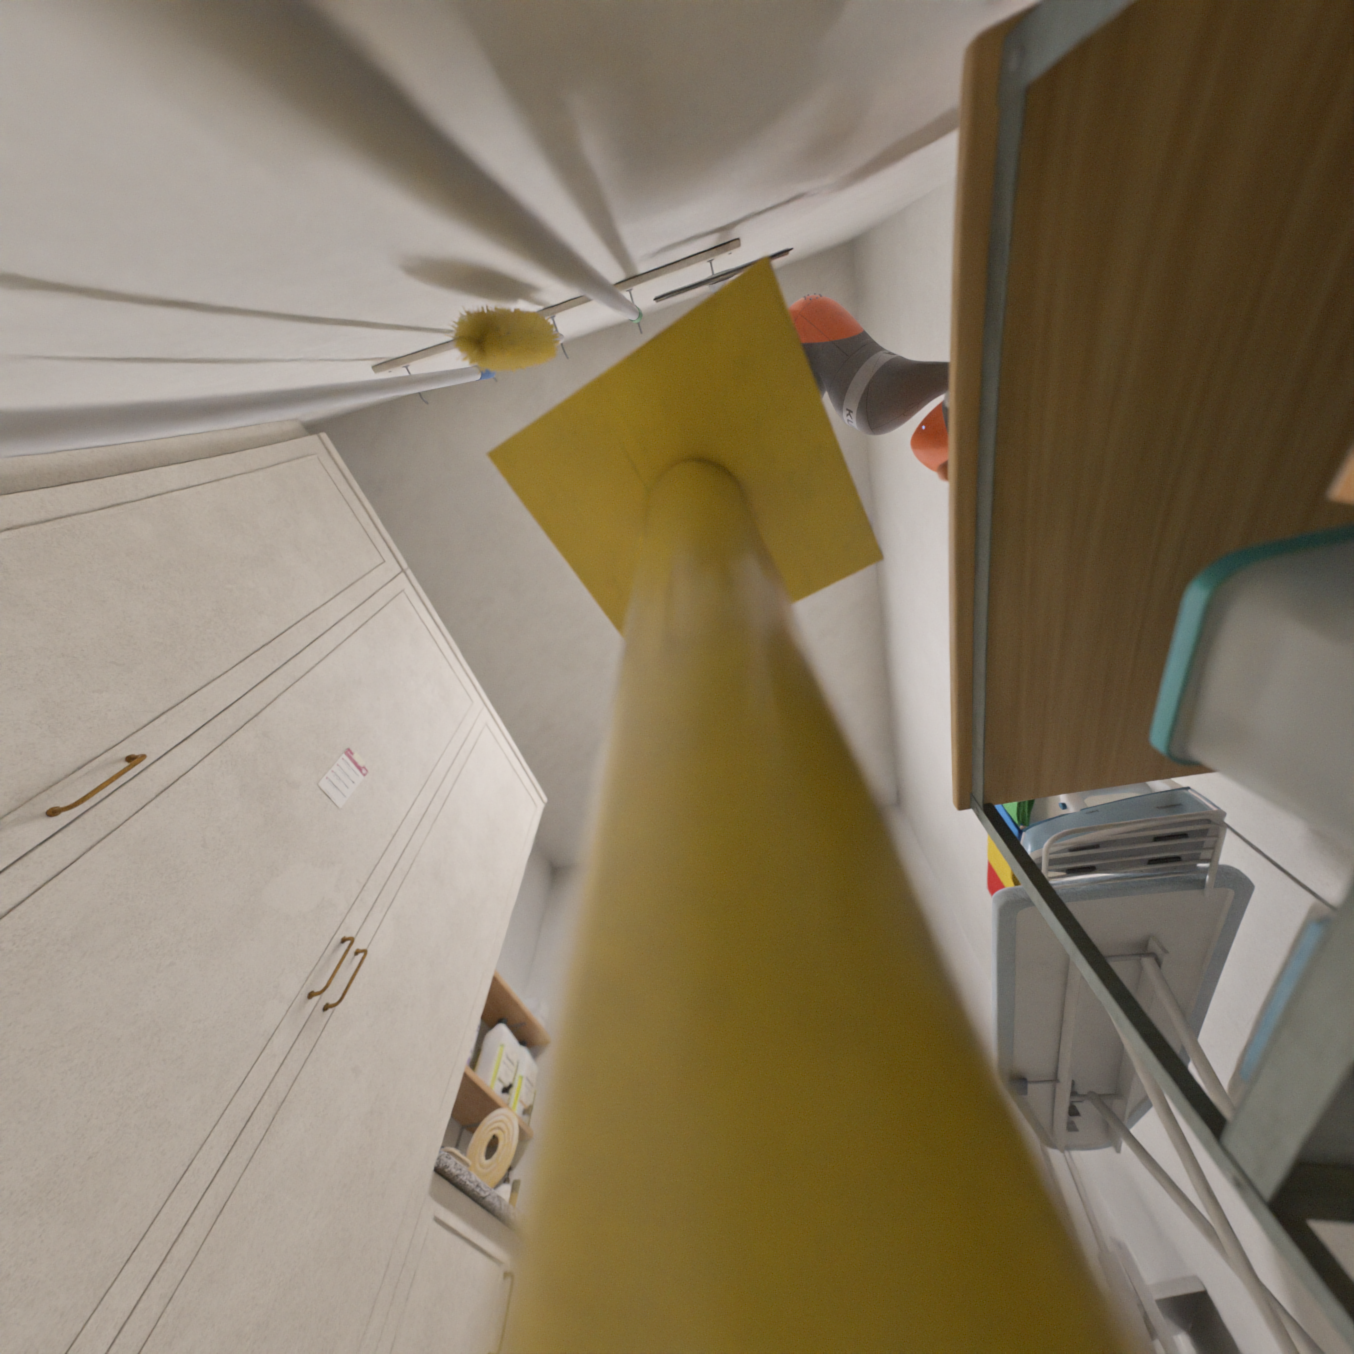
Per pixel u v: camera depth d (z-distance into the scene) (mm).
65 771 989
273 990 1233
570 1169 88
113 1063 979
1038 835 909
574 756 3278
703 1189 76
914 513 1953
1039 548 633
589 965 117
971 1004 111
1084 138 452
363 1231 1346
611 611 631
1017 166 434
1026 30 401
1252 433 572
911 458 1859
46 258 338
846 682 2994
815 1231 72
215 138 262
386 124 135
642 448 532
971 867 2347
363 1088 1400
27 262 339
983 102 439
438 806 1901
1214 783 944
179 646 1202
